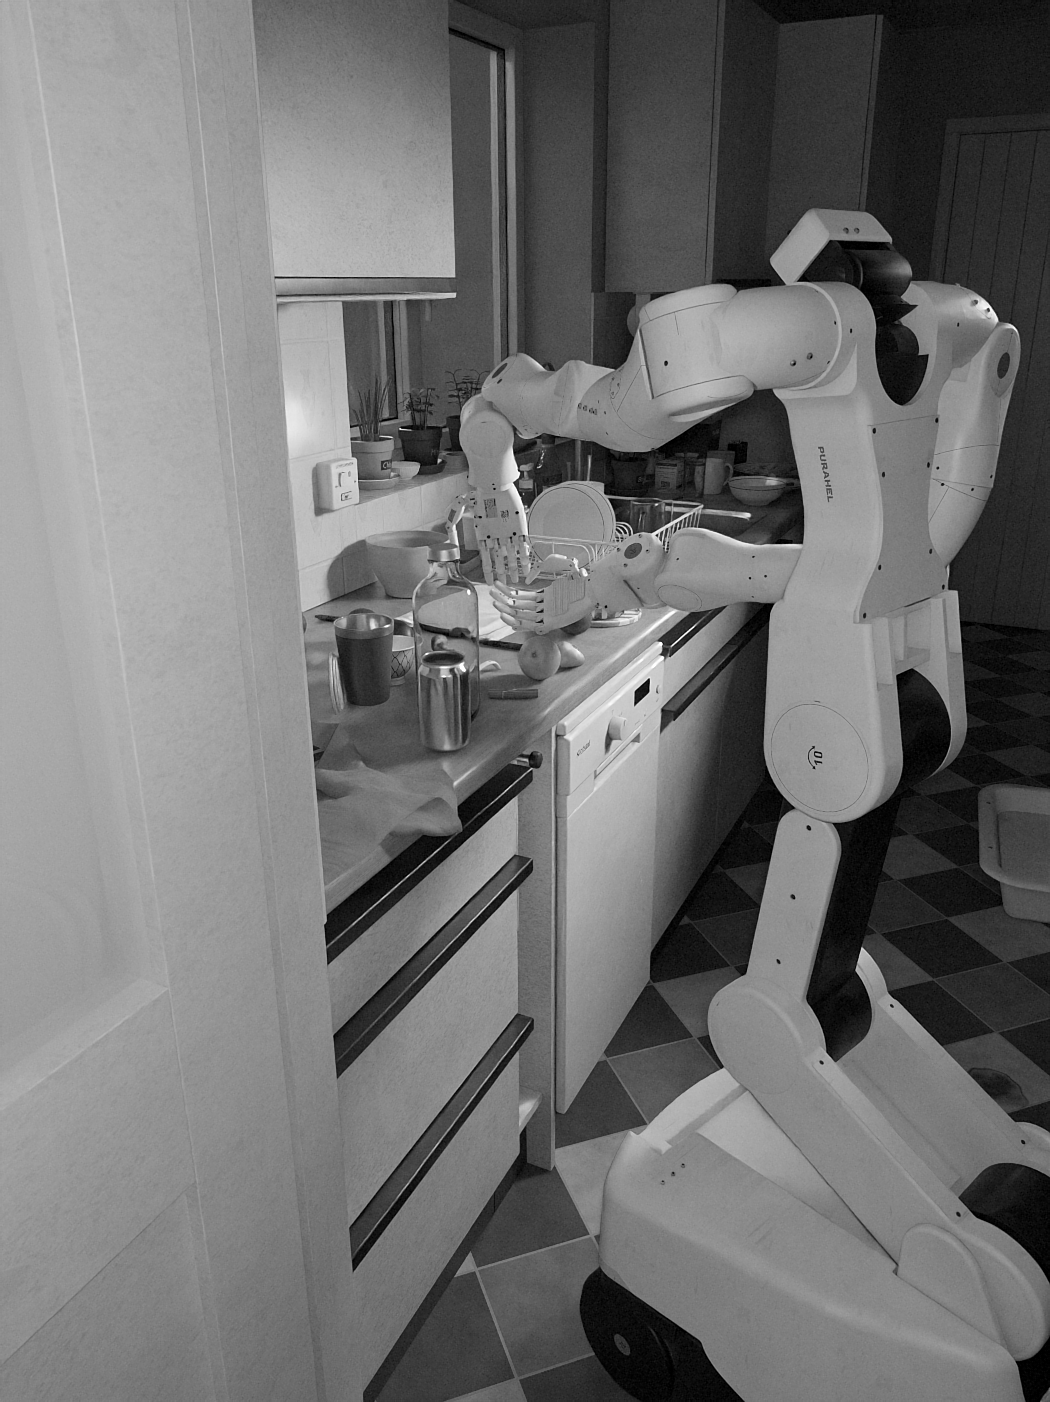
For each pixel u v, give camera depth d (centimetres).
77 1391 76.1
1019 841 289.7
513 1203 188.8
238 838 79.9
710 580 150.3
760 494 292.5
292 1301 96.2
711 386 101.6
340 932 114.7
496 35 274.5
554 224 299.1
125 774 70.8
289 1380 97.9
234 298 75.9
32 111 57.3
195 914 77.1
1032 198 443.9
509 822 155.6
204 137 71.2
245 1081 85.2
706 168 286.3
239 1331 89.8
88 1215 72.5
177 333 67.3
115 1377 79.4
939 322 117.7
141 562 67.6
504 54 285.1
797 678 122.5
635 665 192.4
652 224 296.7
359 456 226.8
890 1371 123.8
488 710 155.4
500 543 169.7
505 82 287.6
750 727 287.3
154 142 63.5
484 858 149.8
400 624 171.4
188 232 66.8
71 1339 74.8
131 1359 80.6
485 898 148.3
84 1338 75.9
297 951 94.7
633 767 198.9
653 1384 149.7
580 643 184.1
